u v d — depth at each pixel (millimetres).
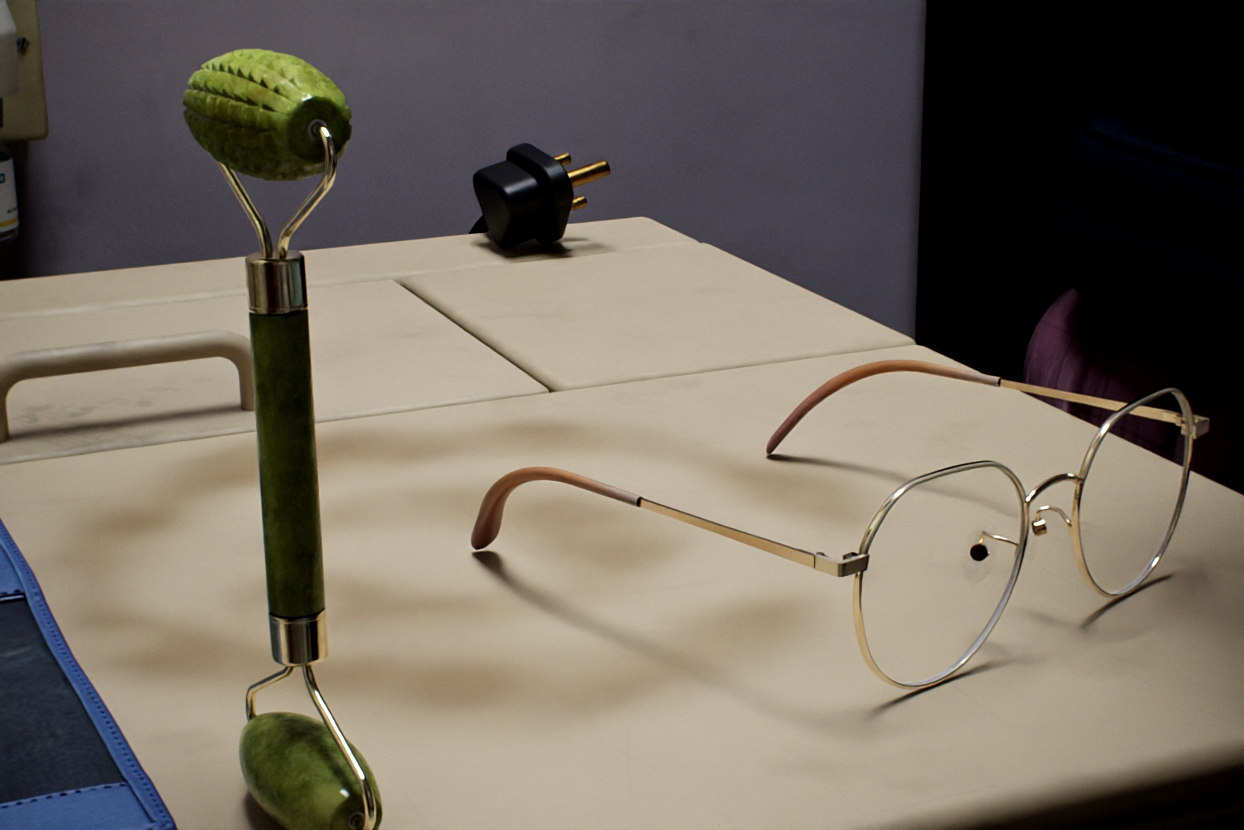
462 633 505
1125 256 981
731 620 512
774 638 501
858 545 558
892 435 646
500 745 449
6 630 501
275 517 394
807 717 461
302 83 362
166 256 992
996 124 1050
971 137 1072
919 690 473
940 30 1086
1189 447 531
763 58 1086
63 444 647
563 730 456
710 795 427
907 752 445
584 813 420
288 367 386
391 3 1001
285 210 1008
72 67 951
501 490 530
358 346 748
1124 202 980
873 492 597
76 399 691
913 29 1117
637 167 1075
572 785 432
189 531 572
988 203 1066
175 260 994
